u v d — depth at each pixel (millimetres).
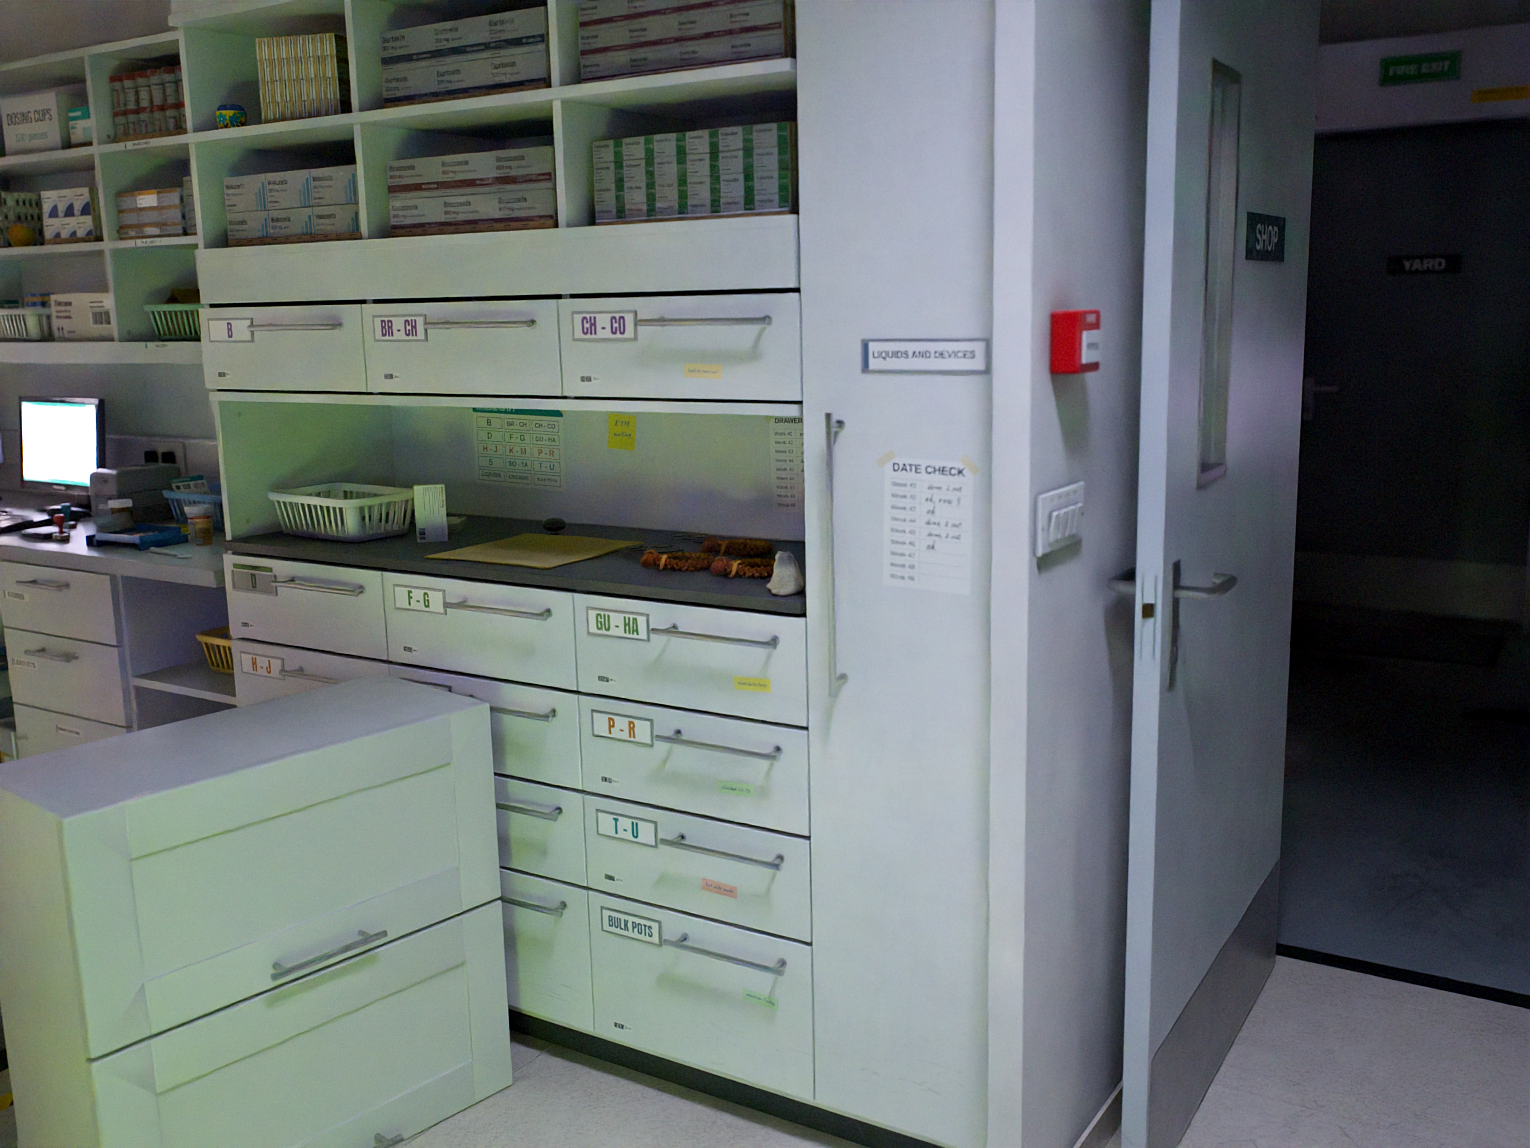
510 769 2757
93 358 3876
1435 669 5628
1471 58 5692
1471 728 4870
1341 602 6717
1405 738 4779
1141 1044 2300
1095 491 2234
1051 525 2052
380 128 2747
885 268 2156
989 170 2043
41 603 3565
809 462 2285
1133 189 2267
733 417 2948
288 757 2335
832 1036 2457
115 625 3418
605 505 3167
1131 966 2286
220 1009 2303
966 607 2181
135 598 3445
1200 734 2430
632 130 2618
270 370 2922
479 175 2610
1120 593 2377
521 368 2566
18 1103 2393
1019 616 2045
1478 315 6210
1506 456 6246
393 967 2533
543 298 2892
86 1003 2127
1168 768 2267
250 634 3105
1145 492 2141
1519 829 3960
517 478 3290
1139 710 2205
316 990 2420
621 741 2595
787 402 2336
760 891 2486
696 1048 2627
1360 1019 2952
